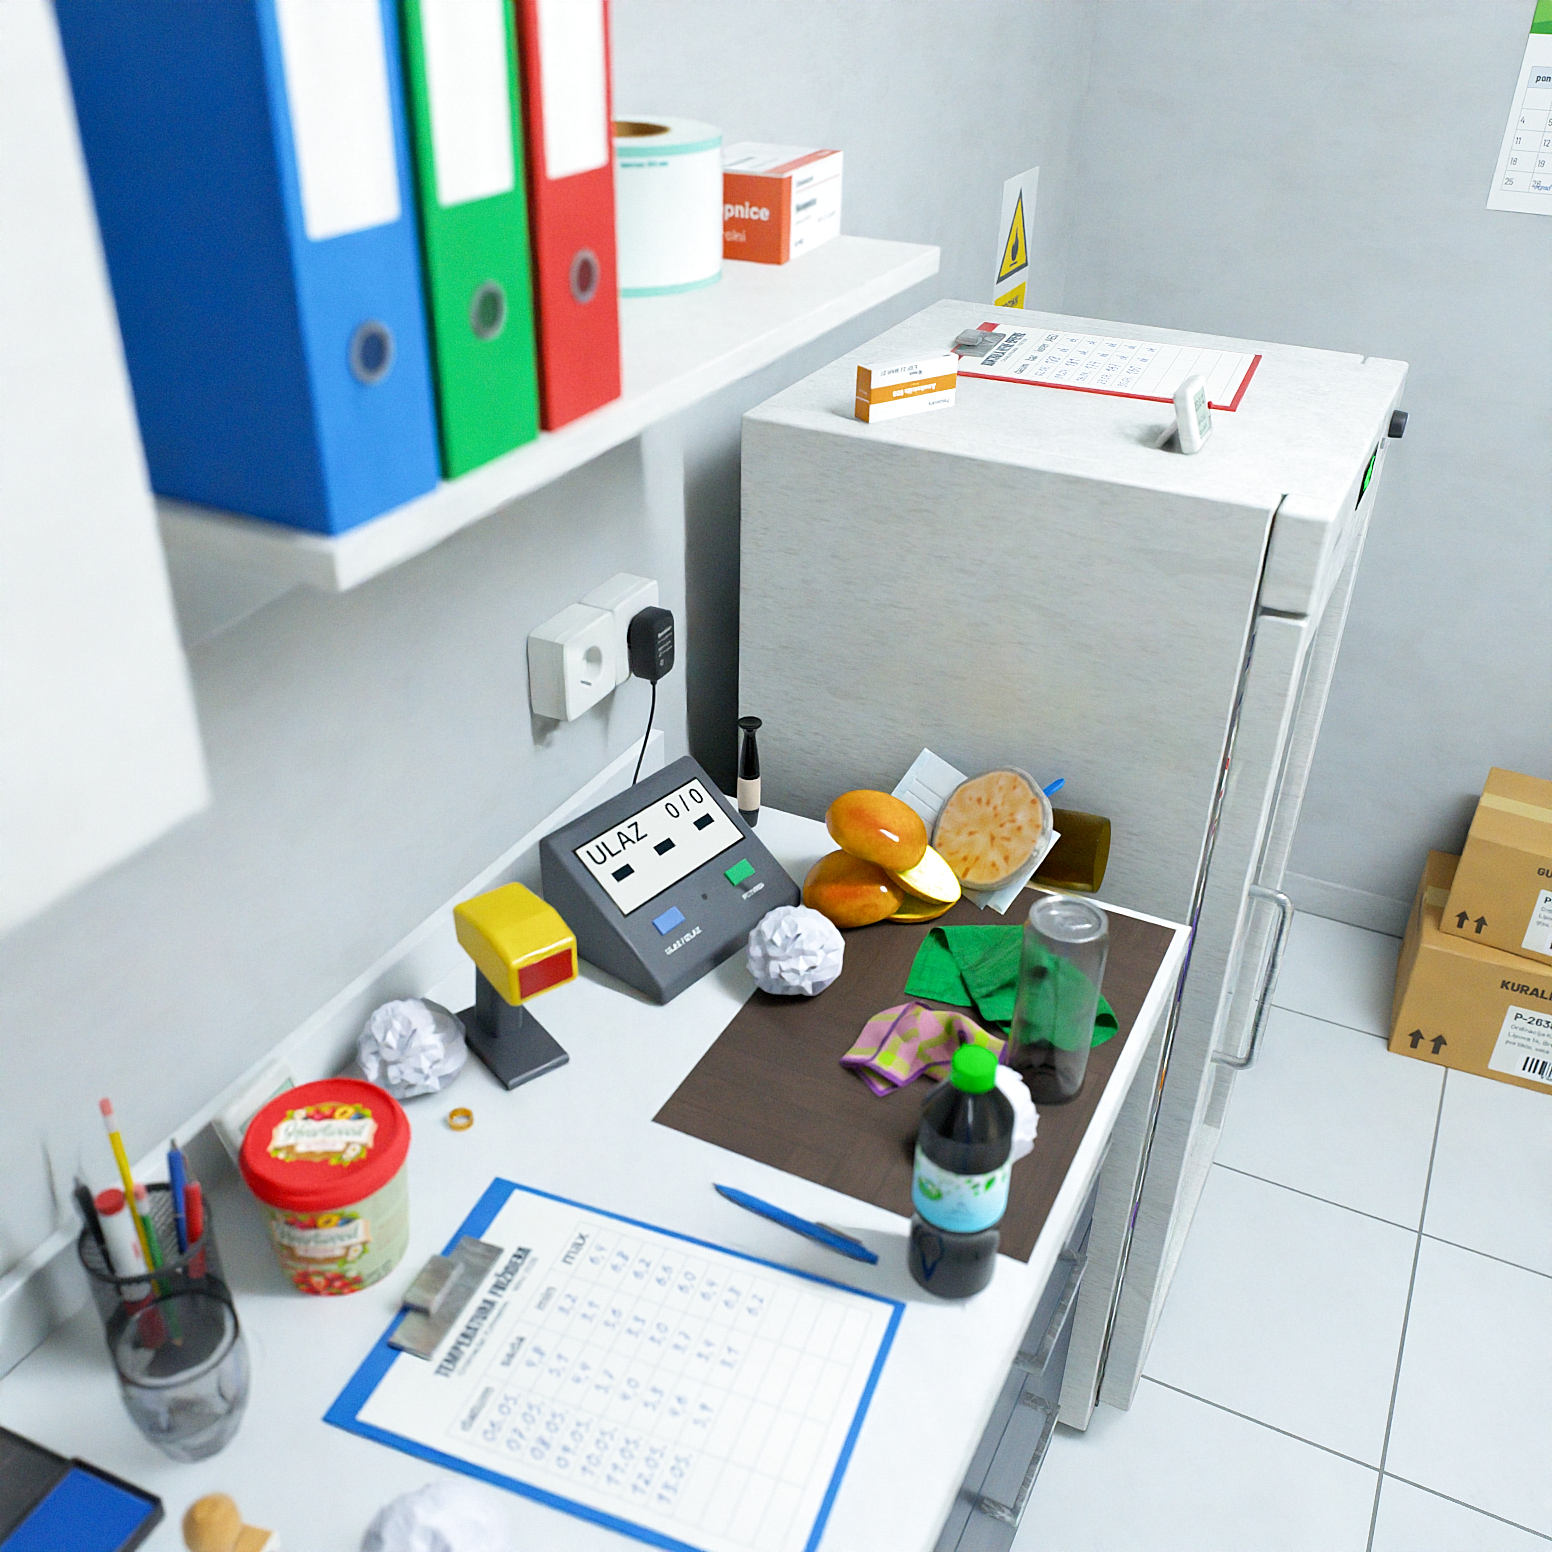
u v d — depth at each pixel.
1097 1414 2.006
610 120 0.775
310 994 1.207
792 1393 0.982
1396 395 1.626
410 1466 0.936
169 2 0.573
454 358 0.708
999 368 1.624
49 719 0.538
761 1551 0.889
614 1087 1.232
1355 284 2.441
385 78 0.621
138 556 0.556
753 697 1.637
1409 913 2.896
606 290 0.811
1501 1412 2.021
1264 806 1.424
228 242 0.614
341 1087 1.066
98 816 0.570
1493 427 2.446
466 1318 1.027
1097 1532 1.862
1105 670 1.432
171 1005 1.066
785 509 1.510
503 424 0.756
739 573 1.739
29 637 0.522
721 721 1.796
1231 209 2.472
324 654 1.120
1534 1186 2.376
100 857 0.576
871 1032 1.276
